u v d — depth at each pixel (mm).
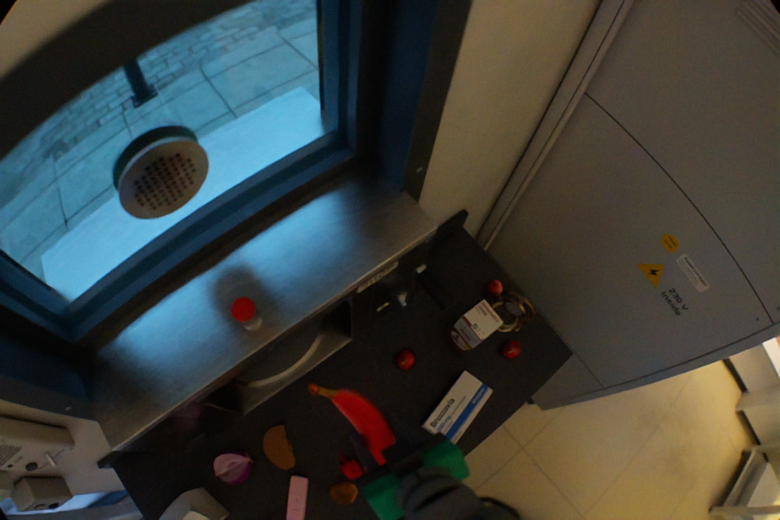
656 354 852
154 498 639
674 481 1555
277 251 544
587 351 1105
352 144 566
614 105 613
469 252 925
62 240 515
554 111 710
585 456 1610
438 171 638
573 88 638
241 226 531
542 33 468
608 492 1537
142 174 352
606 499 1523
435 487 348
